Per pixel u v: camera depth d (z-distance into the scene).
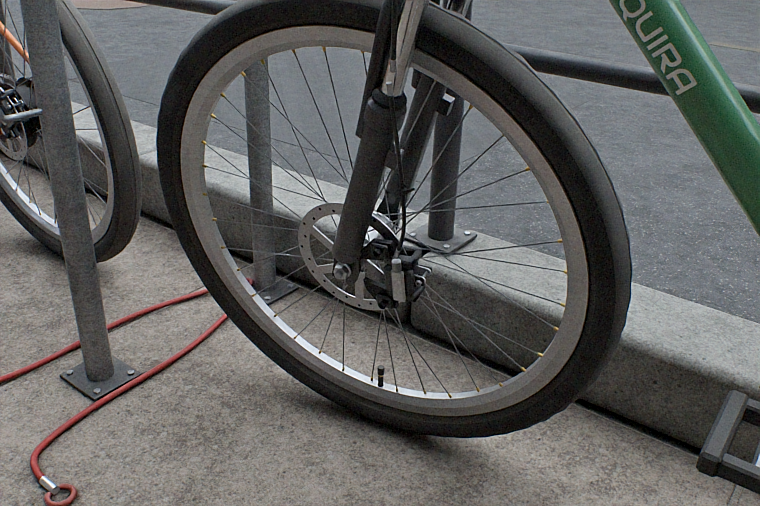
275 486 0.979
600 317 0.781
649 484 1.000
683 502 0.970
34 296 1.402
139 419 1.092
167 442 1.049
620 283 0.749
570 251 0.766
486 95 0.709
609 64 1.030
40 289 1.427
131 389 1.156
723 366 1.004
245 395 1.152
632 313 1.127
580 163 0.693
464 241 1.318
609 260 0.735
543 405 0.901
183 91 0.895
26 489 0.956
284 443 1.056
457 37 0.681
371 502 0.959
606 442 1.076
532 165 0.730
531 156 0.723
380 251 0.834
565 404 0.882
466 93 0.718
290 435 1.072
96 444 1.039
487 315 1.210
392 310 1.342
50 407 1.109
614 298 0.759
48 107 0.956
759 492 0.515
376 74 0.692
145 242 1.626
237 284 1.089
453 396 1.009
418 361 1.250
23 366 1.199
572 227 0.747
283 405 1.133
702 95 0.568
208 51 0.836
